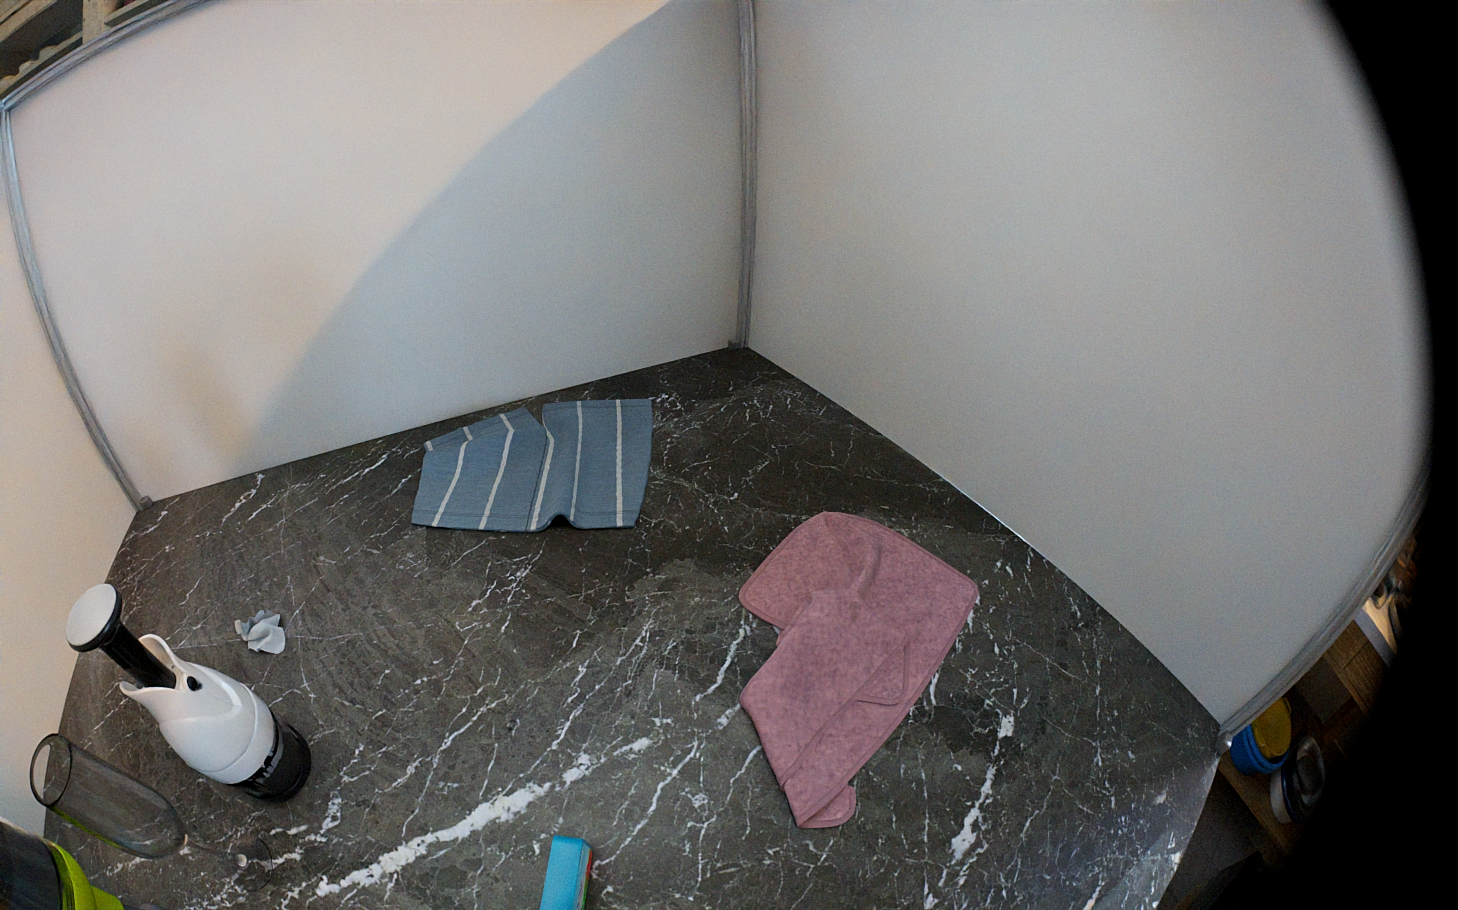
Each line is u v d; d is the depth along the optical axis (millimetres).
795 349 809
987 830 185
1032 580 384
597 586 475
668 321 861
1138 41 142
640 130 666
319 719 328
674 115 672
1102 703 227
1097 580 327
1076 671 271
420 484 624
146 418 533
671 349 894
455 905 199
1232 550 154
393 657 398
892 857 198
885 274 578
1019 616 351
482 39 512
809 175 649
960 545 455
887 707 313
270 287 557
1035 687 278
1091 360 322
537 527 545
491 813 271
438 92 530
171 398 545
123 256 421
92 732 226
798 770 276
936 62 375
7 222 260
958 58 346
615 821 267
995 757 238
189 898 129
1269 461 117
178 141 396
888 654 355
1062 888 102
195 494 611
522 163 627
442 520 563
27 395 325
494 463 650
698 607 442
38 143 258
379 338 665
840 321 688
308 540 535
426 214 609
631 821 266
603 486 605
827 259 675
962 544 455
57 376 400
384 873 214
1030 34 250
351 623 430
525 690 373
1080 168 271
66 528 366
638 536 533
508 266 696
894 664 346
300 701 341
